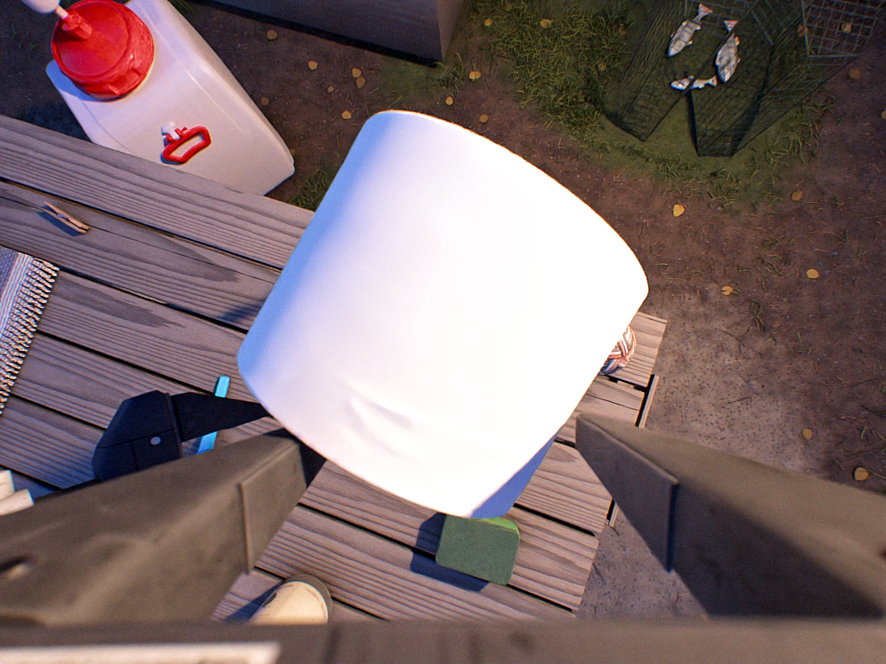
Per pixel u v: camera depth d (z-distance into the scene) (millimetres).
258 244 502
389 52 1386
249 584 473
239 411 311
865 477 1168
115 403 502
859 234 1220
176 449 264
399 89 1370
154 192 519
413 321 91
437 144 92
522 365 97
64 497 63
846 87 1256
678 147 1283
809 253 1226
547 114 1320
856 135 1241
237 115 1032
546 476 454
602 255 96
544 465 455
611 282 101
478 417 97
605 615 1202
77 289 518
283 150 1239
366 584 462
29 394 512
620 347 384
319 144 1383
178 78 904
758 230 1247
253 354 108
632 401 453
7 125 543
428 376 92
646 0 1324
